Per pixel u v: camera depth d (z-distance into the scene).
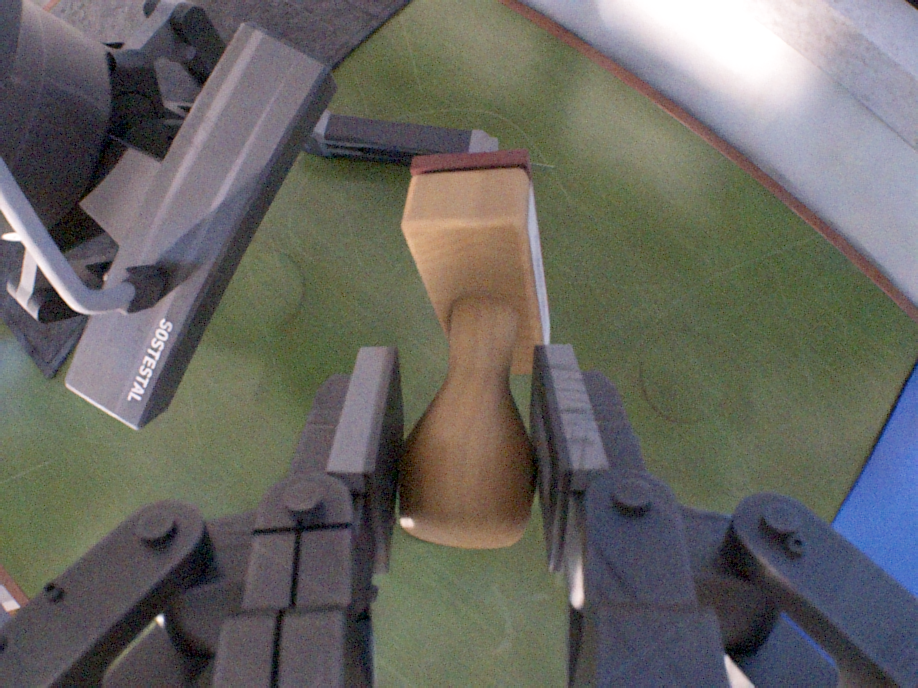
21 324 0.357
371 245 0.373
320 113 0.180
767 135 0.370
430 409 0.108
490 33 0.406
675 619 0.052
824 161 0.350
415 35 0.405
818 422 0.352
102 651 0.055
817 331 0.364
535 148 0.387
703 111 0.397
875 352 0.361
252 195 0.163
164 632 0.074
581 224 0.376
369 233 0.374
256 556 0.066
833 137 0.328
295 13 0.405
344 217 0.376
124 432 0.348
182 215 0.161
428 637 0.326
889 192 0.326
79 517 0.336
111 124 0.188
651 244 0.374
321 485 0.077
